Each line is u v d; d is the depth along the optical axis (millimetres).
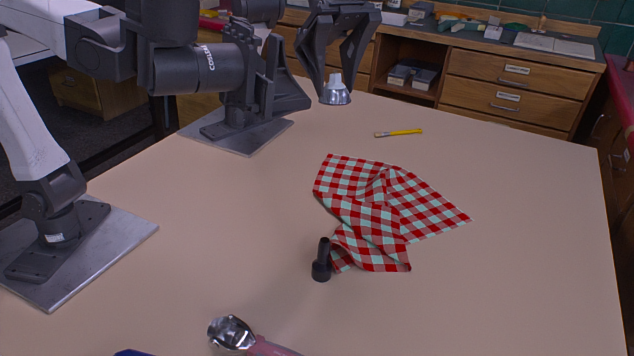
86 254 717
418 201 919
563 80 1686
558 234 856
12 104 590
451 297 701
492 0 2067
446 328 649
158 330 614
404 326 647
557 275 759
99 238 750
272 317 646
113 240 748
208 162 998
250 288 690
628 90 1561
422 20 2025
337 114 1263
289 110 552
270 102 509
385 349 612
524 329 657
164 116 2906
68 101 2912
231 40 515
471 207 914
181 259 734
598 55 1709
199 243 769
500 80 1757
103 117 2781
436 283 725
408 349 614
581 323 673
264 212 855
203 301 662
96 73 466
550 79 1704
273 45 482
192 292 676
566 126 1762
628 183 1259
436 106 1982
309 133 1151
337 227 821
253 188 922
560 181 1026
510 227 865
